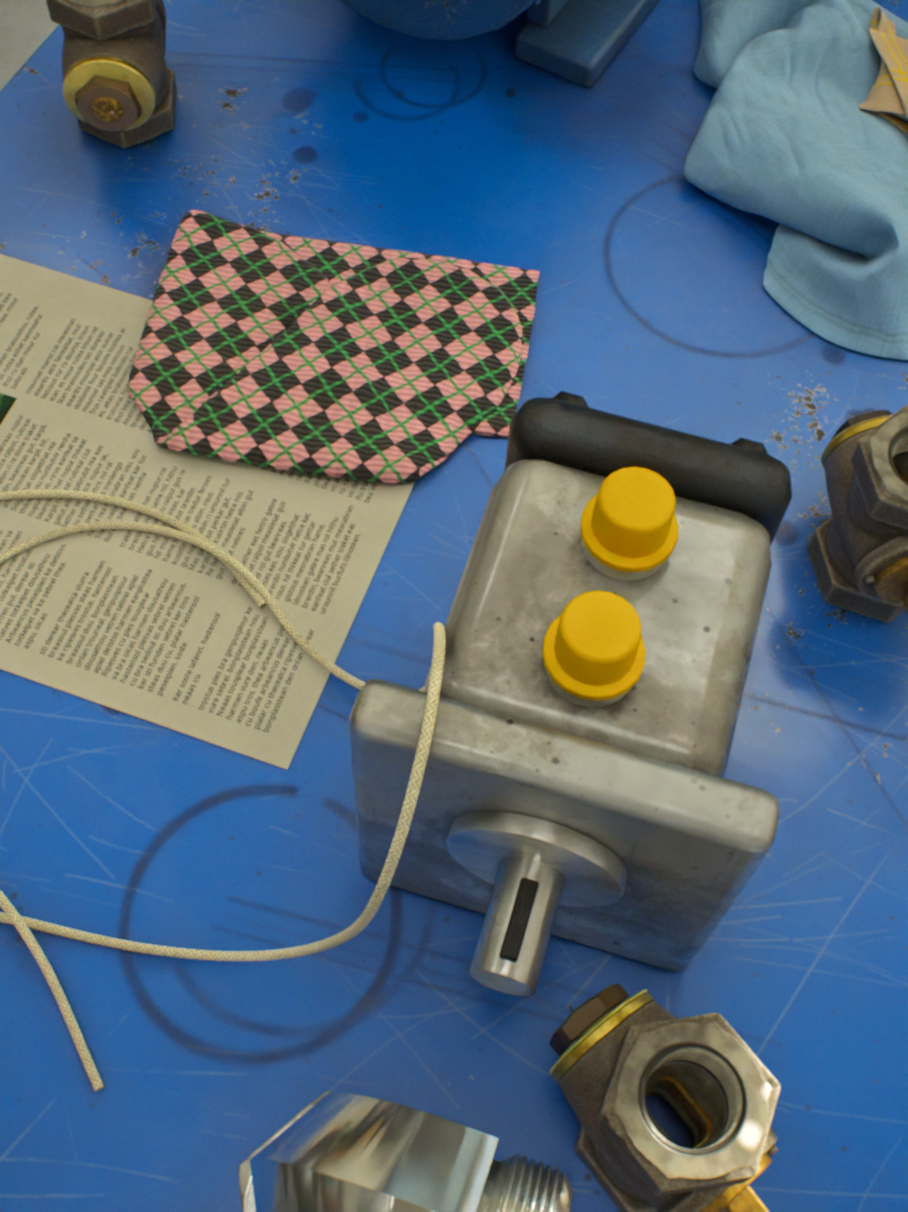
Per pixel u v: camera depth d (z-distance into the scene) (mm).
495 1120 432
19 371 560
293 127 628
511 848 379
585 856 369
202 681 499
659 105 642
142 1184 421
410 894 465
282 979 451
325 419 544
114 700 494
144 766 483
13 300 577
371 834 423
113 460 541
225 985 449
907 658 512
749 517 417
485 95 641
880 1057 445
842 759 492
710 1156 361
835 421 561
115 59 568
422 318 572
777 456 552
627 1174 388
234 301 573
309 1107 393
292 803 479
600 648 358
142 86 577
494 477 543
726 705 380
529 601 391
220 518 530
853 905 468
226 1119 430
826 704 502
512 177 618
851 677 507
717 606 392
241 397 547
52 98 632
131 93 575
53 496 531
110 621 509
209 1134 428
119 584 516
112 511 531
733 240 604
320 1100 362
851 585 509
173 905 461
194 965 452
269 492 537
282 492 537
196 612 511
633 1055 373
